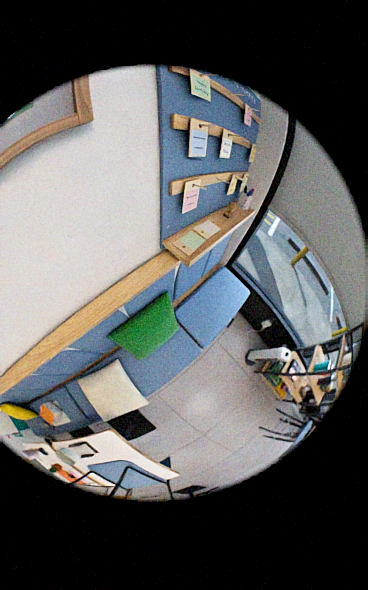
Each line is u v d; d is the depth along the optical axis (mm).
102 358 855
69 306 387
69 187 163
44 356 337
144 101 76
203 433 729
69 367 569
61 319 399
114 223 294
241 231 784
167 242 449
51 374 492
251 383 946
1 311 188
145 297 582
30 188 113
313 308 1194
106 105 64
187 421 840
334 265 226
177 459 534
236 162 333
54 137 73
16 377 271
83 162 143
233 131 184
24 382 348
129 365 773
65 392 650
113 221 287
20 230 146
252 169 421
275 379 726
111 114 86
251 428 607
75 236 247
